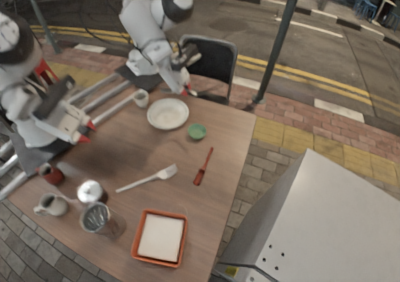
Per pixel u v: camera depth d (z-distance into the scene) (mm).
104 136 717
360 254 388
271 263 388
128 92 874
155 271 459
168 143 702
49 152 637
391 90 2203
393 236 404
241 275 426
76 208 549
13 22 250
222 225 533
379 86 2231
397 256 372
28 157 622
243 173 1449
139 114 789
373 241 403
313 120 1802
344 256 389
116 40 2754
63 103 425
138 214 546
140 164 647
